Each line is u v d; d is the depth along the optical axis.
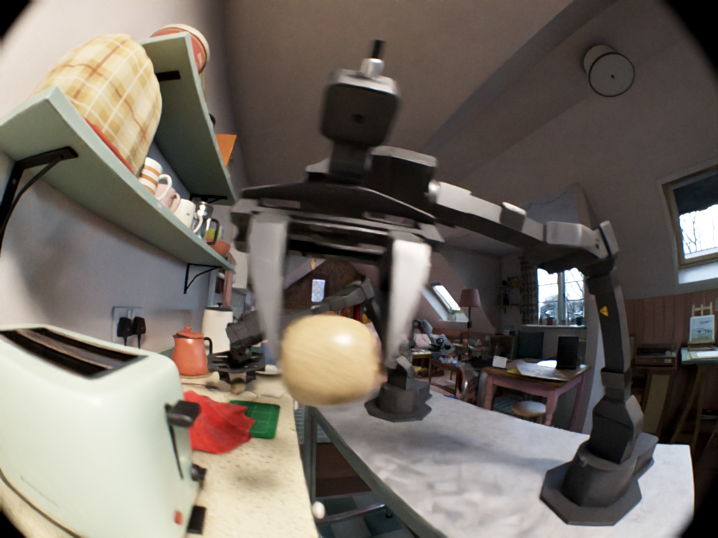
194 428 0.297
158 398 0.140
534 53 0.614
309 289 6.335
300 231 0.185
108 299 0.387
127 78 0.147
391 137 1.324
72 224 0.245
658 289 0.952
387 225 0.167
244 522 0.159
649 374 0.779
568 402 1.297
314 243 0.176
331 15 0.554
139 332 0.493
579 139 1.059
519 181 1.760
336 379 0.100
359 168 0.169
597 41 0.372
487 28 0.497
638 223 0.956
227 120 1.026
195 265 0.961
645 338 1.054
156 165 0.358
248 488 0.225
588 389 1.077
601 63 0.425
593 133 0.931
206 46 0.299
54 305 0.206
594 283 0.219
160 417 0.134
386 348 0.116
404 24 0.575
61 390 0.063
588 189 1.239
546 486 0.209
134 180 0.244
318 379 0.099
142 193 0.274
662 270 0.865
